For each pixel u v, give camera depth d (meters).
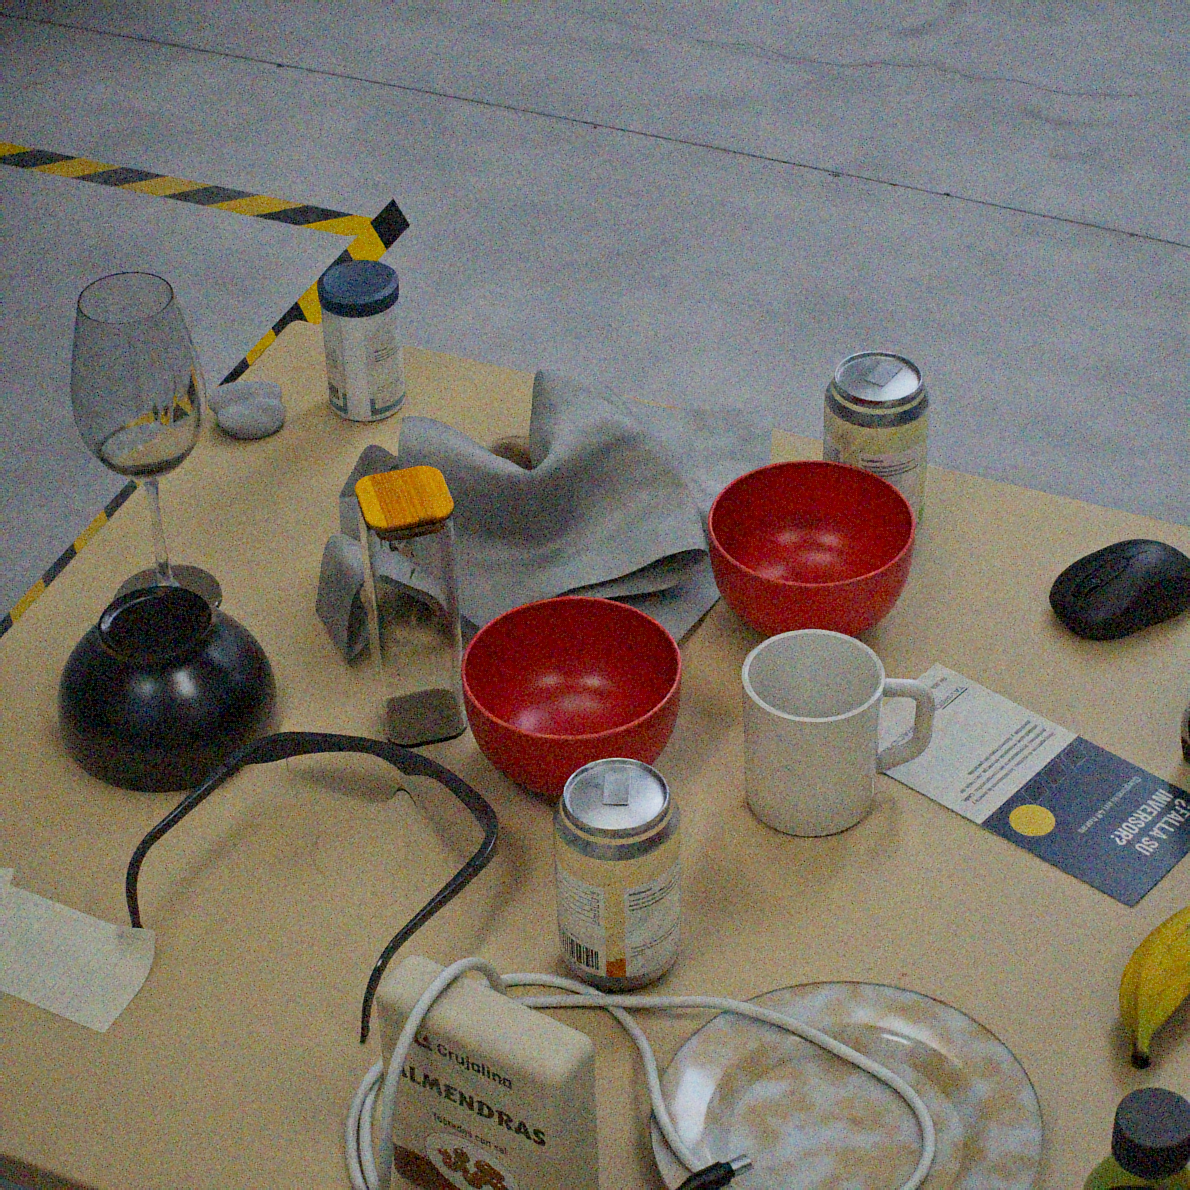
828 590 1.697
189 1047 1.517
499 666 1.692
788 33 3.976
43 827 1.654
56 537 3.110
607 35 3.983
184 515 1.885
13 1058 1.512
